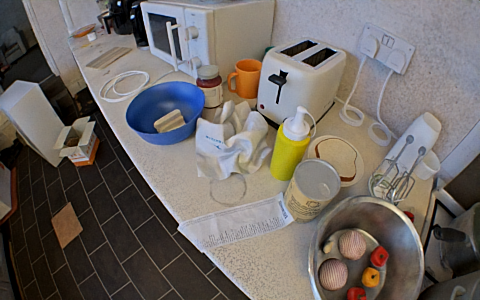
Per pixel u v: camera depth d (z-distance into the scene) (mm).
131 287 984
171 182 431
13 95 1033
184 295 989
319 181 317
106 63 793
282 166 394
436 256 329
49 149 1383
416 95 414
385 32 366
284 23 600
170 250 1155
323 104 478
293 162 377
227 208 398
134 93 625
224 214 389
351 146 476
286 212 376
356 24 434
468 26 201
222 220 381
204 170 427
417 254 248
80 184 1405
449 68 299
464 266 229
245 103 535
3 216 1058
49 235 1100
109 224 1226
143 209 1316
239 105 540
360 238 324
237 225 376
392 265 291
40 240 1058
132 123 456
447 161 410
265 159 473
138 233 1208
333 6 447
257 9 530
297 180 318
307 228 372
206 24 454
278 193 419
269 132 525
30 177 1404
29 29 3098
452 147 382
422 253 241
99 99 626
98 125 1833
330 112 583
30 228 1098
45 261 968
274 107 479
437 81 344
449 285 190
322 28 518
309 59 434
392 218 306
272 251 346
